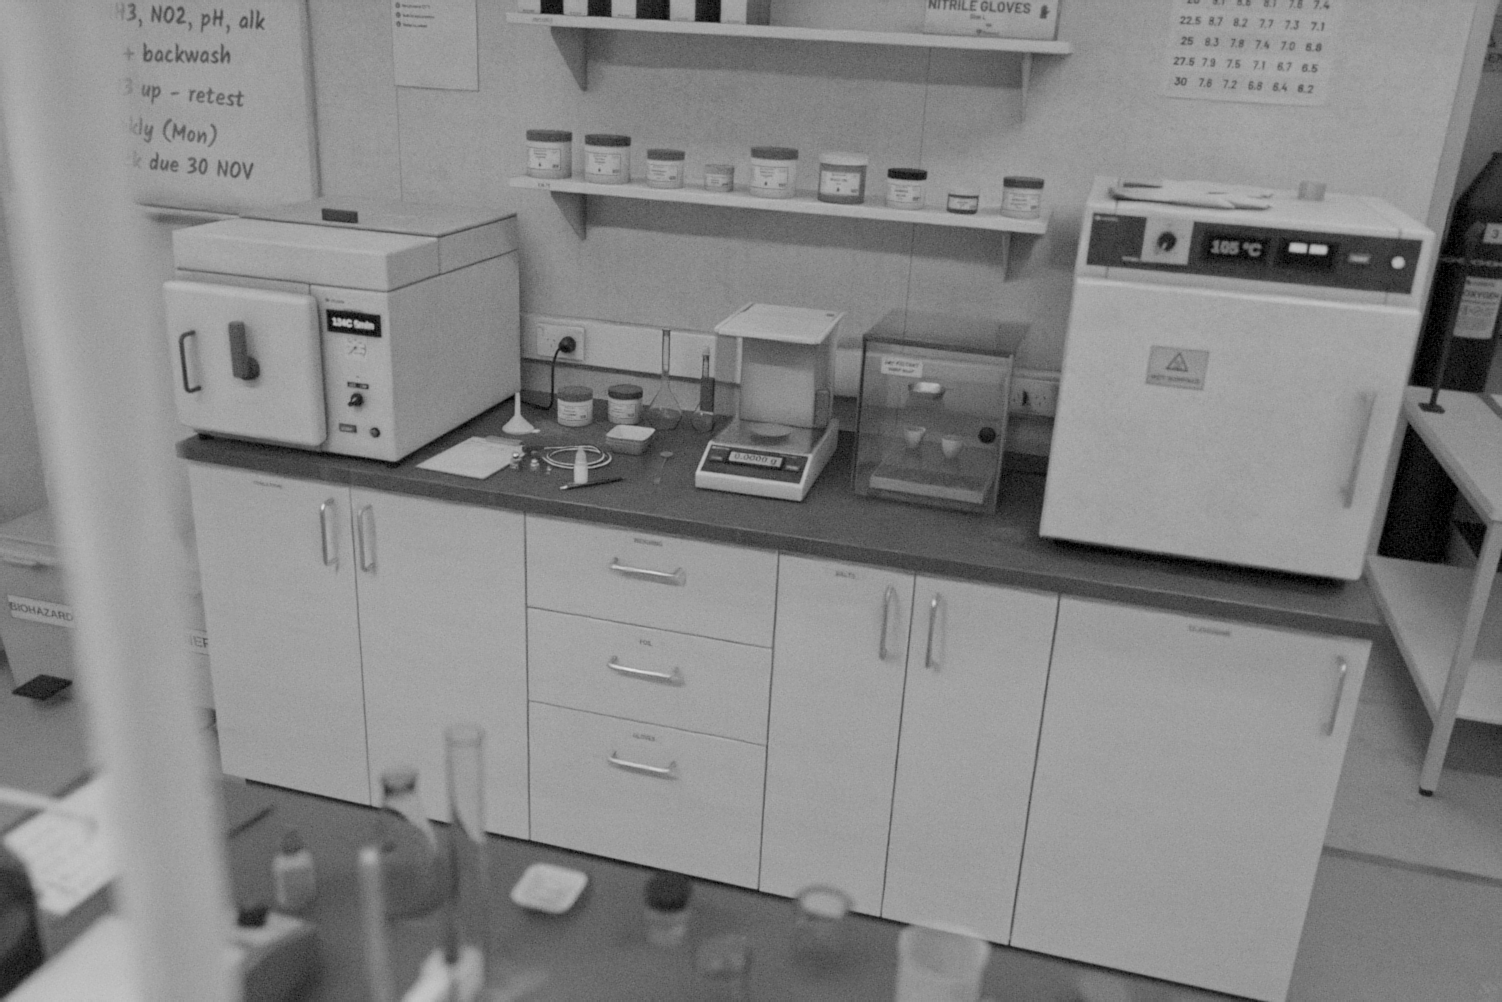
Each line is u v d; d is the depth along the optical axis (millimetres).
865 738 2396
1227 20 2404
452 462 2529
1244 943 2322
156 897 565
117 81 461
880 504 2436
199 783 563
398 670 2642
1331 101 2403
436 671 2616
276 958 1122
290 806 1434
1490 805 3211
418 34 2841
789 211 2529
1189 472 2108
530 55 2791
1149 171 2529
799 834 2506
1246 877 2279
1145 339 2058
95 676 530
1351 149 2420
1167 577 2172
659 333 2867
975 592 2241
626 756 2557
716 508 2374
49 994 1032
